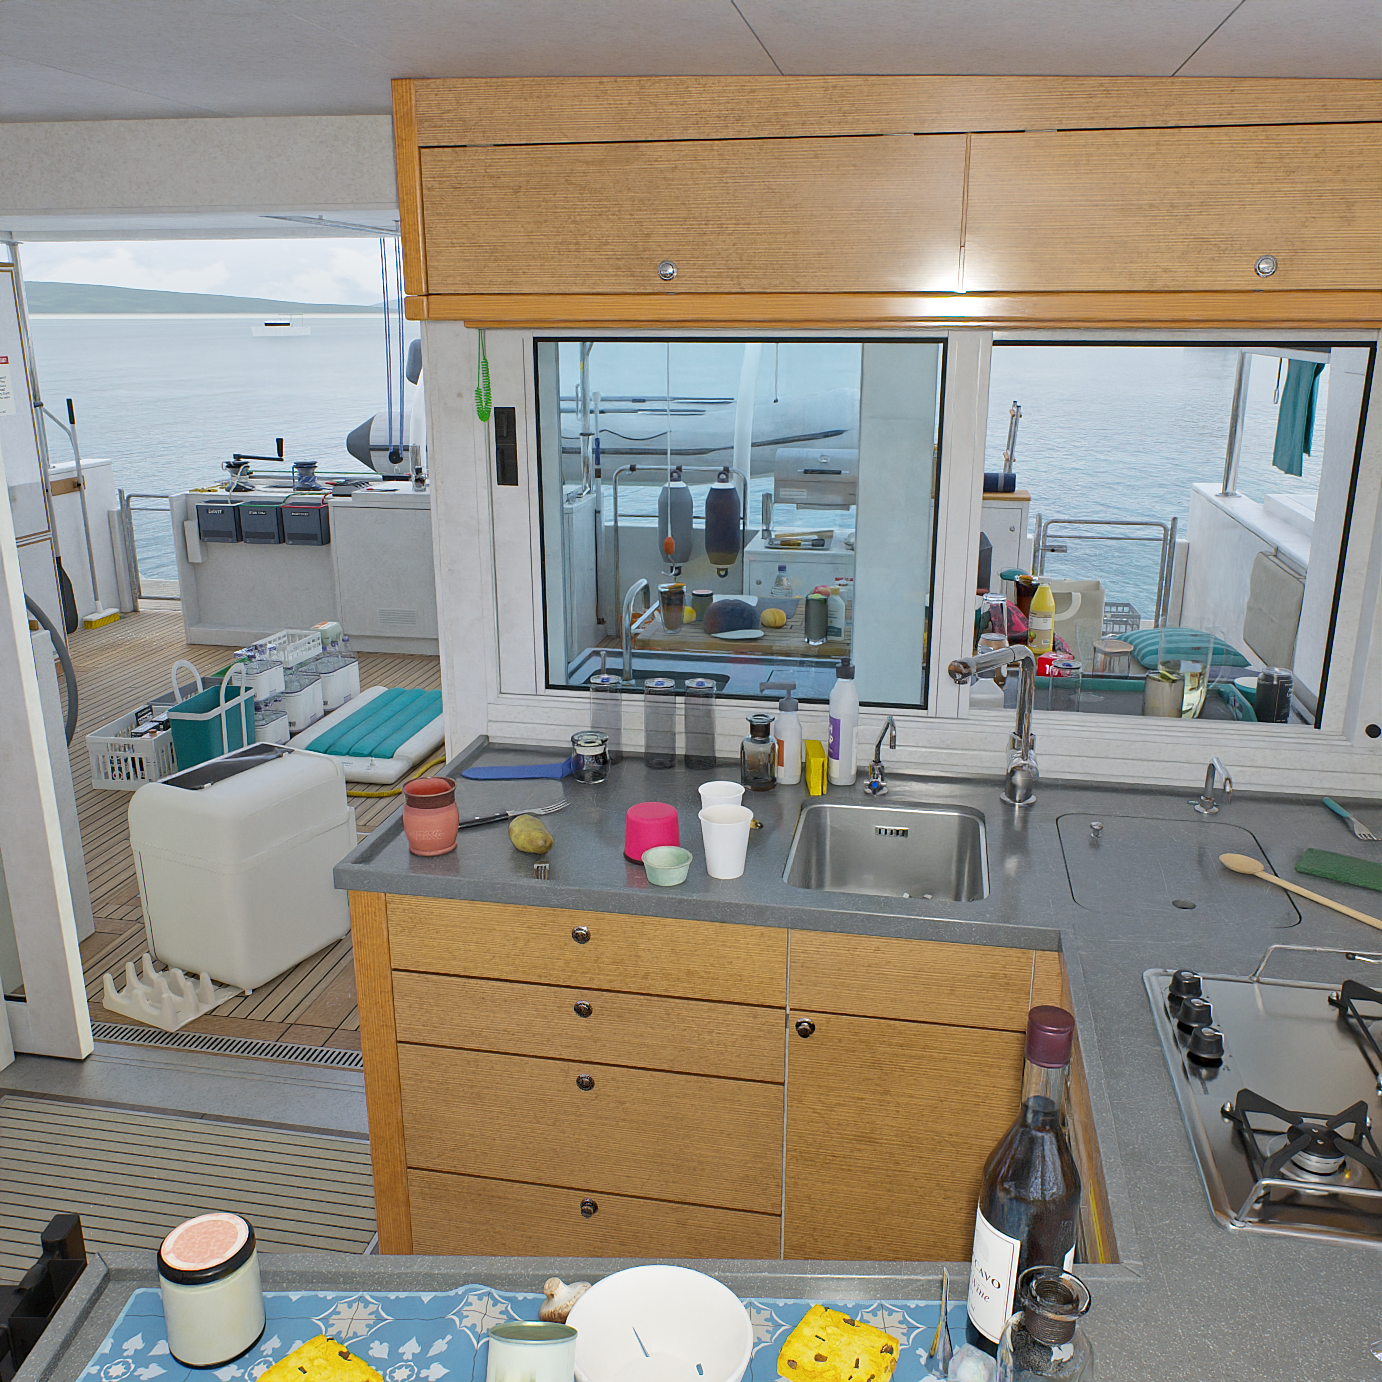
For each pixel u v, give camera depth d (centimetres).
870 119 169.6
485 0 132.5
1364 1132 124.9
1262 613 461.1
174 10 140.1
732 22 139.6
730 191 175.5
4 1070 298.9
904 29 140.4
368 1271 107.9
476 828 204.0
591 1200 195.7
